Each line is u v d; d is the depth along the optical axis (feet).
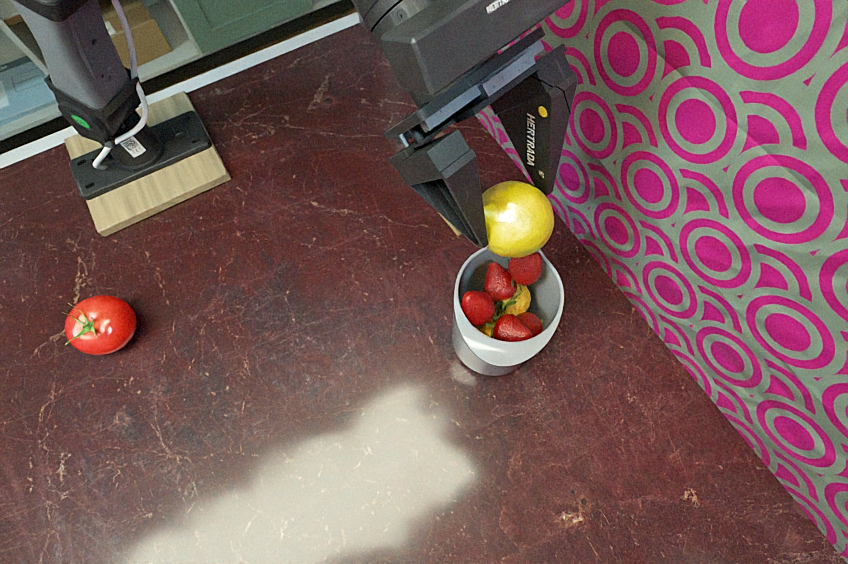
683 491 1.686
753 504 1.669
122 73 1.737
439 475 1.707
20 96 5.211
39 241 2.096
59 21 1.313
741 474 1.709
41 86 5.272
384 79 2.492
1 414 1.793
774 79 1.031
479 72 0.875
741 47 1.059
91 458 1.729
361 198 2.190
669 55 1.232
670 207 1.502
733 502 1.671
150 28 5.267
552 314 1.509
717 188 1.306
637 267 1.816
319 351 1.894
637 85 1.375
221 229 2.122
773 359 1.435
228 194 2.198
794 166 1.087
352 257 2.065
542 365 1.871
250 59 2.564
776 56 1.004
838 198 1.036
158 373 1.857
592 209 1.890
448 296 1.991
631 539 1.624
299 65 2.533
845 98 0.931
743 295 1.415
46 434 1.763
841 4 0.863
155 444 1.749
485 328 1.595
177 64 5.551
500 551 1.609
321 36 2.636
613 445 1.749
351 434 1.764
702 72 1.173
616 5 1.301
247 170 2.253
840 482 1.442
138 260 2.058
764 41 1.011
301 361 1.877
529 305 1.792
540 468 1.717
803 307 1.251
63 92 1.687
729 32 1.066
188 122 2.263
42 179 2.231
